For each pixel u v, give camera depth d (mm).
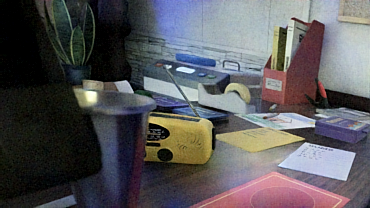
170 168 333
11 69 83
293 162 420
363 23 1051
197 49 1383
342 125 621
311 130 652
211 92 727
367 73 1107
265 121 653
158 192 277
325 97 986
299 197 314
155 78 1020
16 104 90
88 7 1152
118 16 1323
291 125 659
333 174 401
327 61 1157
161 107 549
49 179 107
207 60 1103
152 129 330
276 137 533
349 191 359
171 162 350
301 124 689
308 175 386
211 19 1311
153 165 333
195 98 974
